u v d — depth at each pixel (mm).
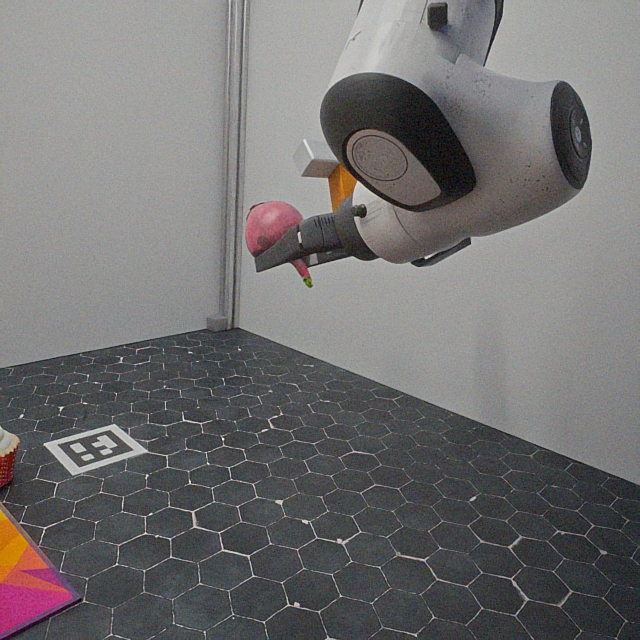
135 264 987
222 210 1085
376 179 381
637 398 654
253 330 1122
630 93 614
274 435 722
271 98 993
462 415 820
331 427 754
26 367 876
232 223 1079
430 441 736
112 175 920
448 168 358
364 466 664
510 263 736
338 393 866
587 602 477
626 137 623
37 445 657
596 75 635
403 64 334
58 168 858
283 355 1012
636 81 609
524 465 694
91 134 881
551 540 555
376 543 532
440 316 821
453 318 806
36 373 857
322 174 536
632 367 653
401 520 569
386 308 886
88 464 626
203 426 731
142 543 508
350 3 849
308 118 940
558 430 725
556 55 660
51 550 491
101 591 451
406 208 398
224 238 1096
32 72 802
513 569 511
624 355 657
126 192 944
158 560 489
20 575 456
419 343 853
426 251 462
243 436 713
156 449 668
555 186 360
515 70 695
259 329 1109
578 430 707
